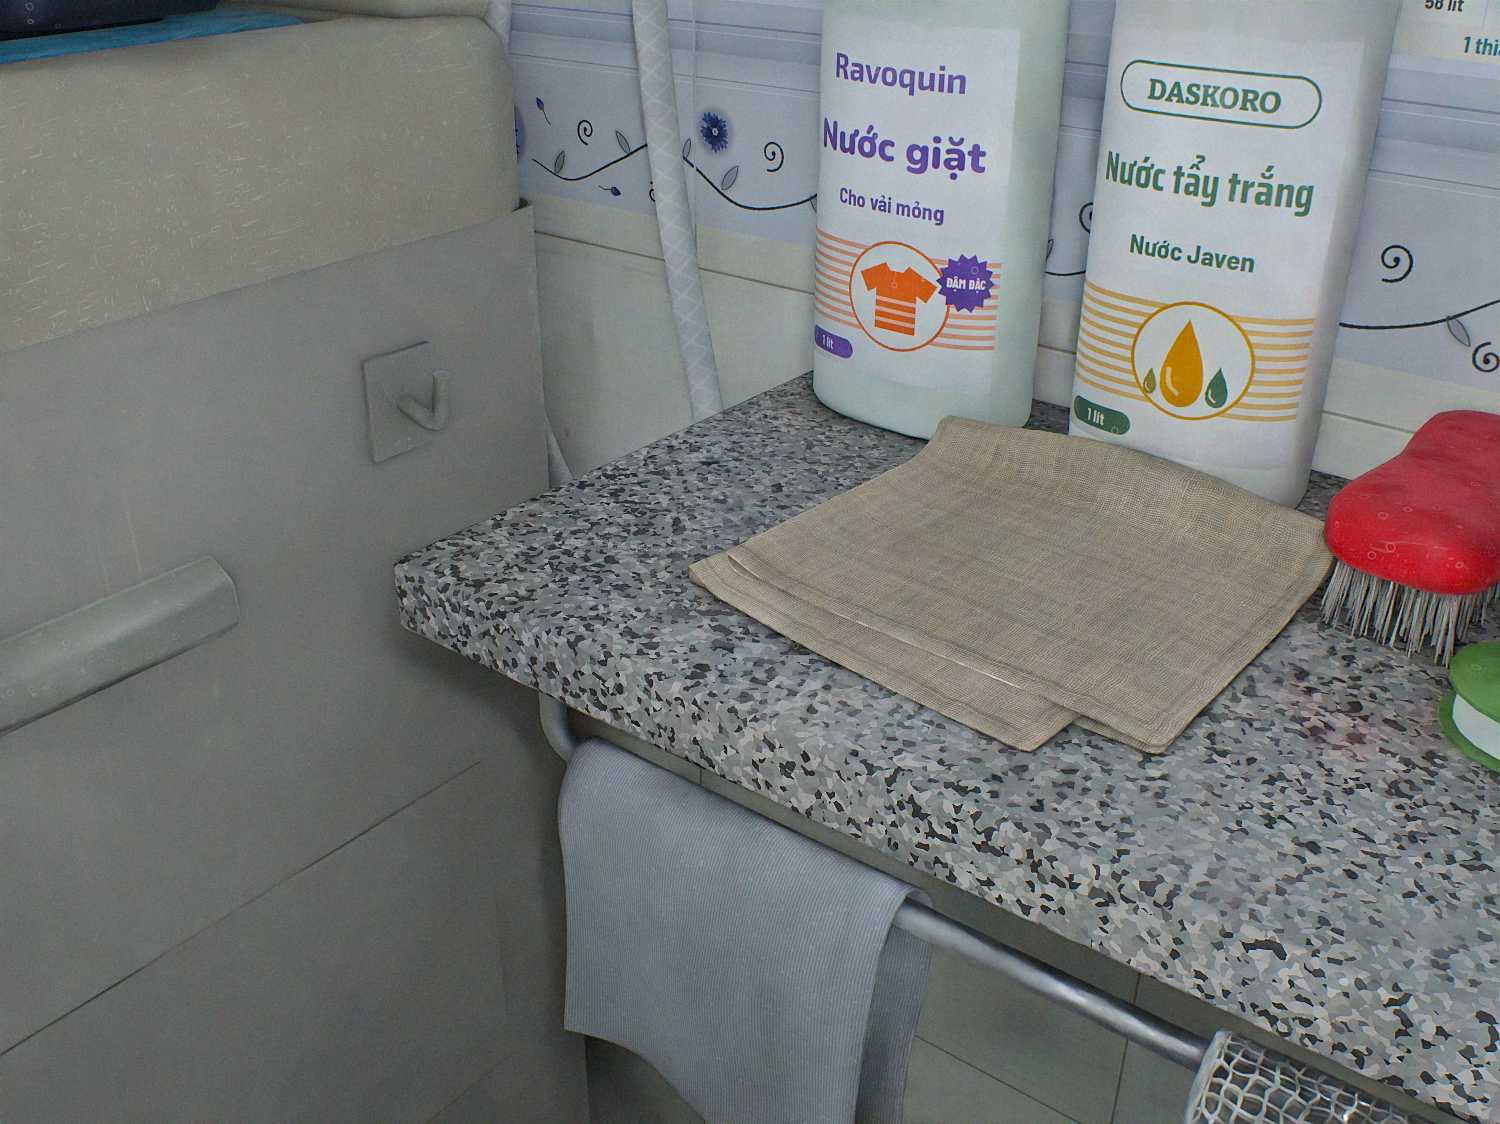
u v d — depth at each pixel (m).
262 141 0.603
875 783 0.409
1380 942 0.345
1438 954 0.341
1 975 0.620
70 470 0.579
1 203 0.524
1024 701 0.436
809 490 0.578
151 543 0.620
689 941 0.518
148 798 0.656
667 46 0.665
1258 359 0.511
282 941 0.748
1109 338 0.539
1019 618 0.477
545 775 0.888
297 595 0.692
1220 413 0.524
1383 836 0.381
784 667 0.457
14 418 0.554
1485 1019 0.322
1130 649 0.459
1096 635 0.467
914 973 0.501
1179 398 0.530
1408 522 0.449
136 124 0.558
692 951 0.518
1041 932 0.794
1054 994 0.434
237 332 0.623
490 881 0.873
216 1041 0.731
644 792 0.519
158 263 0.582
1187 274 0.510
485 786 0.846
